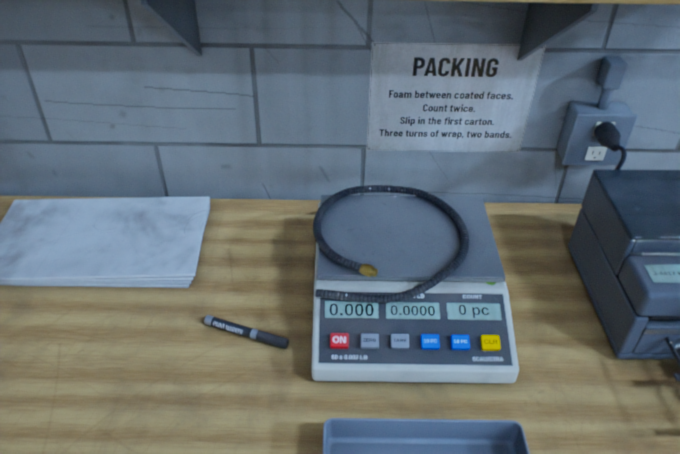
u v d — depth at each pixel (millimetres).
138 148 1185
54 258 1059
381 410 860
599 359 934
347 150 1185
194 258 1063
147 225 1131
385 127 1148
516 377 878
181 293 1031
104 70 1081
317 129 1155
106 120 1146
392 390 886
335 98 1113
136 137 1169
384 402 871
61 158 1202
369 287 930
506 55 1054
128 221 1139
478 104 1116
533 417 855
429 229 1014
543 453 813
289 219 1188
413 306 913
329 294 908
